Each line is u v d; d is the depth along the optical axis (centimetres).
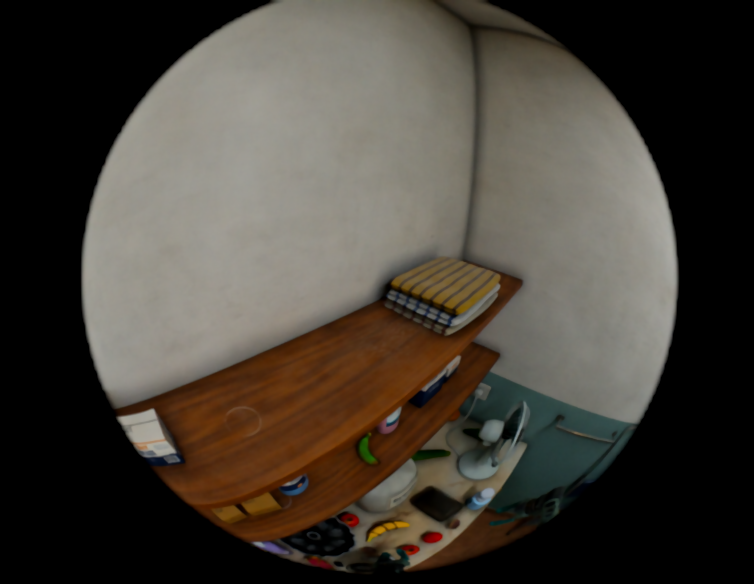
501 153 79.4
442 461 93.0
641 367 52.9
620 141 44.6
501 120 74.8
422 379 44.6
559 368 82.4
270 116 34.4
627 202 52.0
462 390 81.3
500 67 65.1
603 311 67.3
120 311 23.6
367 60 41.9
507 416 82.3
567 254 73.7
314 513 39.6
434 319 57.1
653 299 48.8
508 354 96.6
